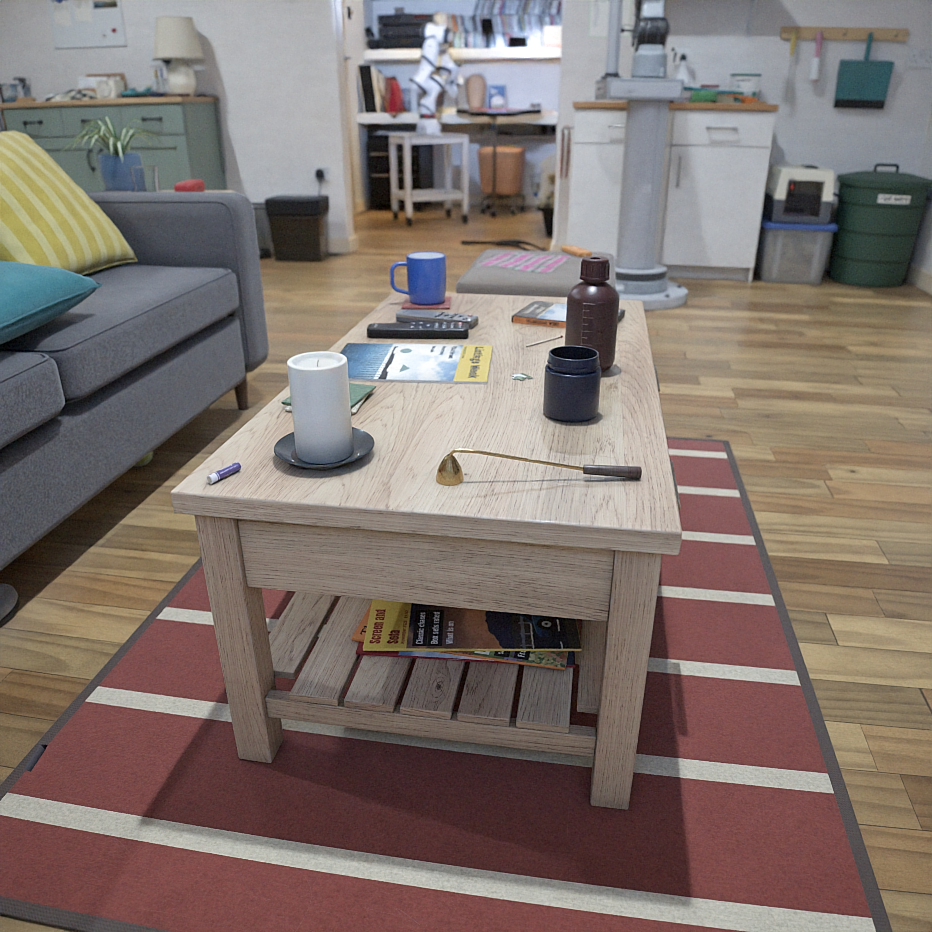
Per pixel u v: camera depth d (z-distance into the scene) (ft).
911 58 11.893
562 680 3.290
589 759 3.397
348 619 3.682
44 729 3.561
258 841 3.007
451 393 3.695
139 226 6.452
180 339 5.599
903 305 11.166
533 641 3.469
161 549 5.031
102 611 4.410
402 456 3.044
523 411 3.481
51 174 5.804
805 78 12.299
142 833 3.032
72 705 3.689
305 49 13.348
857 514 5.442
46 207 5.518
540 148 21.038
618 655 2.815
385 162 20.051
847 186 11.973
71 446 4.542
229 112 14.016
